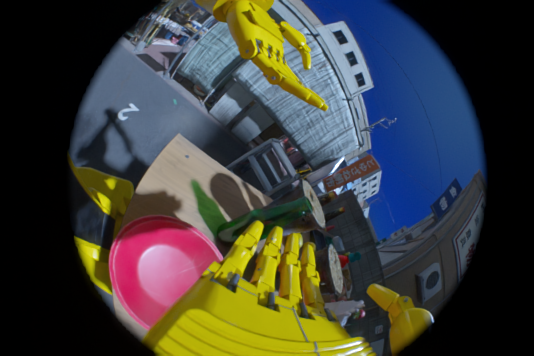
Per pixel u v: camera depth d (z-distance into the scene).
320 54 0.988
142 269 0.061
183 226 0.128
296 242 0.109
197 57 0.881
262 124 1.922
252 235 0.084
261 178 1.043
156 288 0.061
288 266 0.074
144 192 0.121
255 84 1.313
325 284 0.136
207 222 0.214
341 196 2.764
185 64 0.894
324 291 0.136
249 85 1.316
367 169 2.295
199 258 0.145
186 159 0.230
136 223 0.069
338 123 1.849
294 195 0.221
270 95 1.461
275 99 1.523
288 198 0.229
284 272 0.069
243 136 2.049
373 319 0.671
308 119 1.805
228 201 0.292
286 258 0.083
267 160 1.335
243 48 0.059
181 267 0.119
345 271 0.614
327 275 0.142
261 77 1.247
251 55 0.064
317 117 1.777
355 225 2.197
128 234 0.054
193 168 0.240
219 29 0.617
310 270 0.080
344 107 1.614
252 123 1.886
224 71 1.183
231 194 0.312
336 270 0.160
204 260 0.145
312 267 0.086
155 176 0.150
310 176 4.227
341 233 2.318
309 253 0.101
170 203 0.161
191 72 1.038
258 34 0.052
